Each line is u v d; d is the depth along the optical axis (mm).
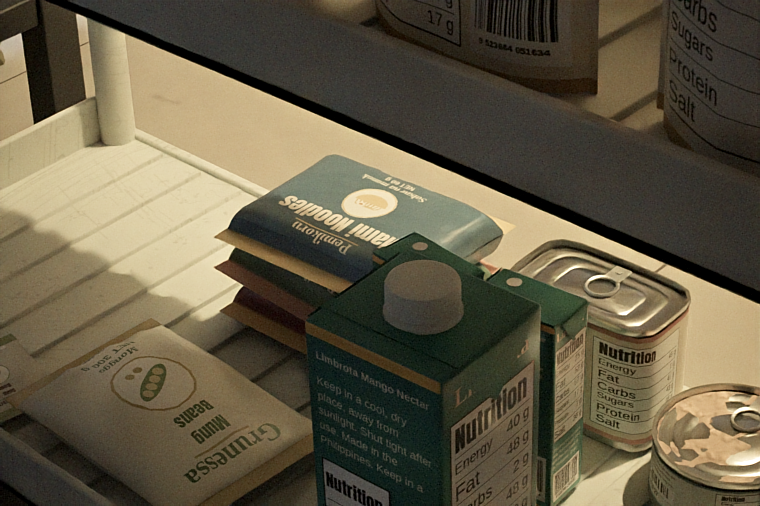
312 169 1103
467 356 739
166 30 708
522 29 639
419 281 756
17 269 1168
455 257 946
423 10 667
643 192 571
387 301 757
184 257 1174
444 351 741
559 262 1015
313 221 1051
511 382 770
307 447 989
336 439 788
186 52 705
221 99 1511
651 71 664
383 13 695
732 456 933
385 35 628
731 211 548
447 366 734
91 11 738
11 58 1591
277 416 1002
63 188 1252
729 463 929
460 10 652
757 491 912
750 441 943
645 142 562
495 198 1367
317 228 1045
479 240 1050
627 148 567
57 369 1075
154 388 1003
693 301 1246
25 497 987
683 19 587
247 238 1068
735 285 560
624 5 712
